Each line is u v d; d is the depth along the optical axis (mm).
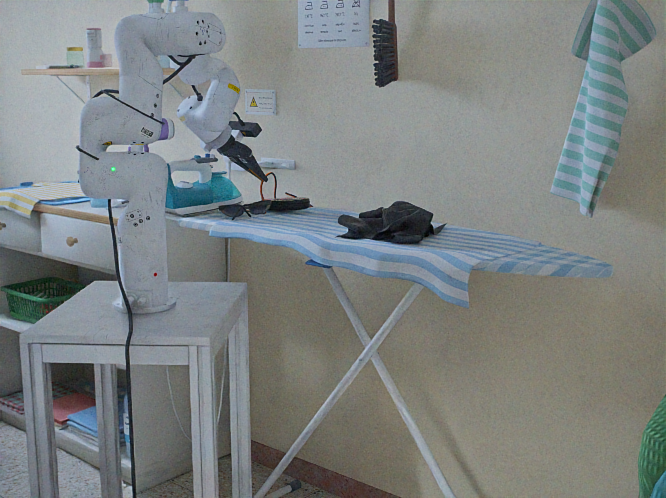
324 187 2560
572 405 2136
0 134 3722
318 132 2544
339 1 2419
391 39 2296
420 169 2328
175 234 2706
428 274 1865
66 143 3405
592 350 2080
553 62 2037
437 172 2294
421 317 2398
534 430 2216
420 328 2406
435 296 2357
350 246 1983
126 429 2773
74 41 3271
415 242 1994
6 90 3638
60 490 2740
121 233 1764
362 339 2253
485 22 2137
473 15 2156
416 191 2347
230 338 2012
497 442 2295
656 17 1869
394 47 2298
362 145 2444
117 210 2691
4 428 3216
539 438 2210
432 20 2235
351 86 2439
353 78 2430
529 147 2109
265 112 2669
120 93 1753
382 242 2019
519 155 2130
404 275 1899
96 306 1822
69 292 3255
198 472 1662
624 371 2034
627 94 1883
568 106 2029
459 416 2363
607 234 2012
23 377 1647
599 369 2075
